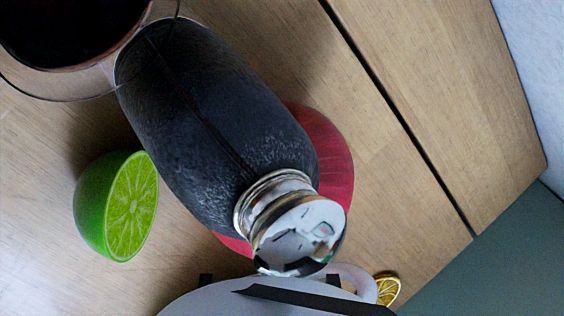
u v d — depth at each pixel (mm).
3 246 315
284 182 204
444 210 498
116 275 366
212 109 198
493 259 597
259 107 206
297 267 197
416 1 359
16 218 310
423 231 499
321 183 298
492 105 452
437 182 471
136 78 217
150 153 213
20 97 275
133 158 299
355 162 412
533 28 371
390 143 418
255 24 316
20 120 282
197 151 200
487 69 426
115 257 298
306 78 352
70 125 297
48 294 349
